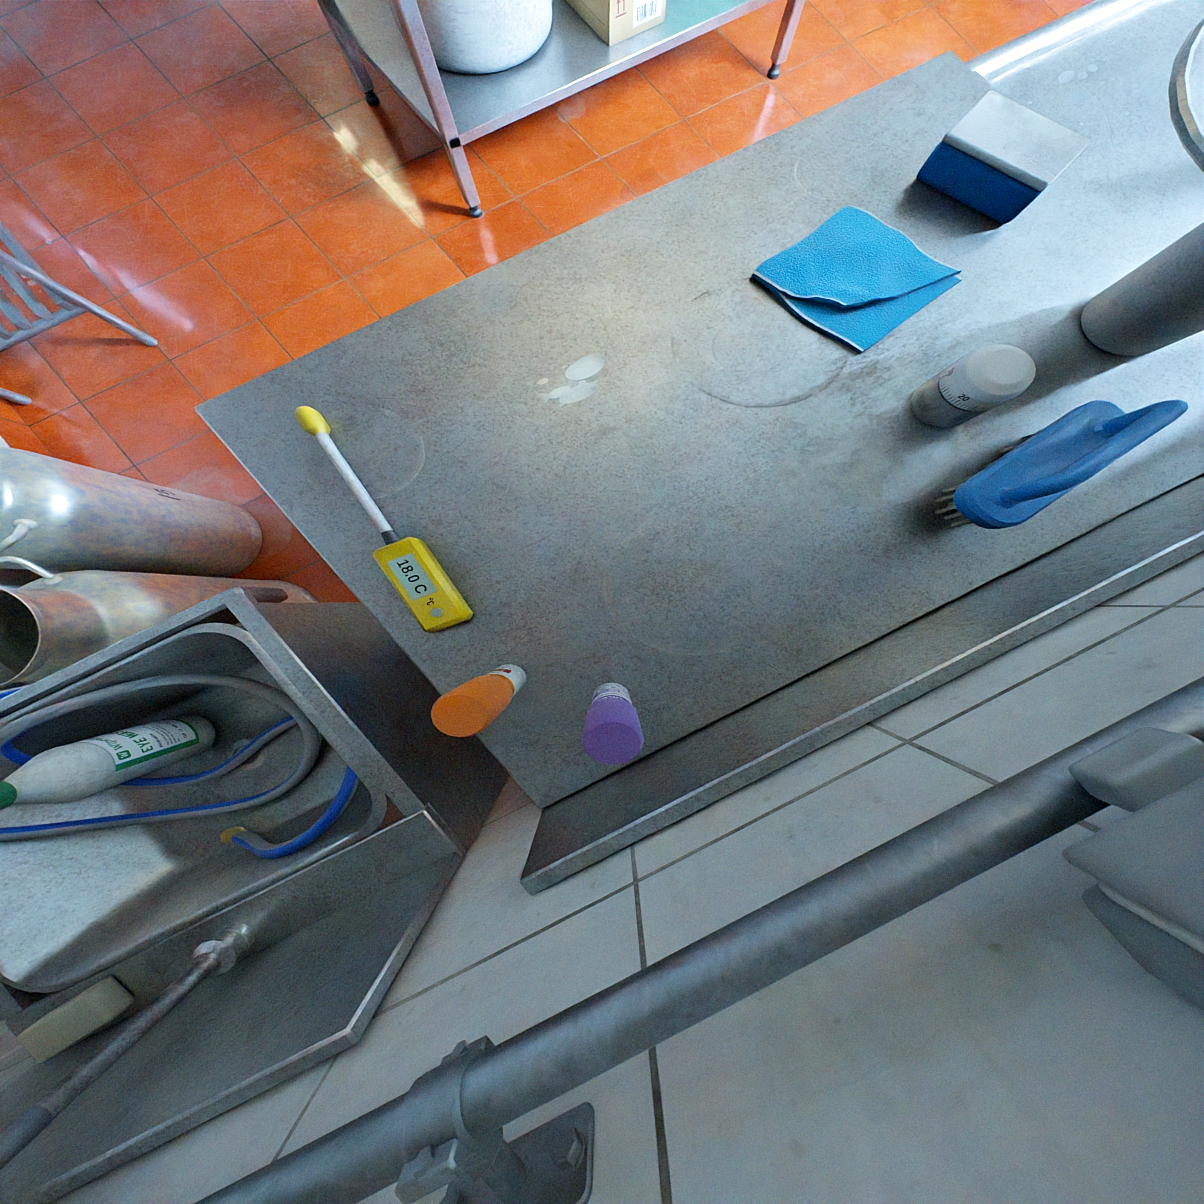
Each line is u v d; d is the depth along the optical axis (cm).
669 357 38.1
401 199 130.9
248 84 132.7
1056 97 43.1
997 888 14.8
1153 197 42.5
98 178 131.0
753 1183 10.9
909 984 13.3
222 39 133.5
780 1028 13.9
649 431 37.7
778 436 37.7
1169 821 10.4
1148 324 34.6
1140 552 29.7
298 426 37.7
